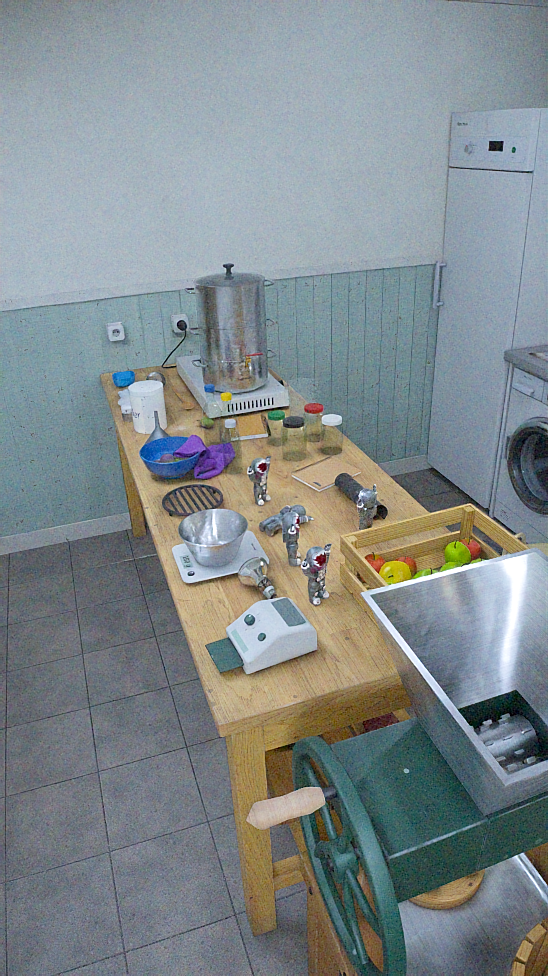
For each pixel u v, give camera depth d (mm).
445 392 3536
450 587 1010
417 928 1189
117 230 2773
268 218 2957
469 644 1031
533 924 1181
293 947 1615
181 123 2661
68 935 1655
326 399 3486
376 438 3711
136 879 1789
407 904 1230
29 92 2436
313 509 1862
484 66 2945
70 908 1719
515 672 1064
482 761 745
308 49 2681
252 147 2794
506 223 2792
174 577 1601
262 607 1357
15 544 3270
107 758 2160
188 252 2912
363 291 3271
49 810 1990
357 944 880
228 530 1679
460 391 3396
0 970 1577
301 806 782
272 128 2784
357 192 3033
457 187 3068
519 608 1052
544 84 3074
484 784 786
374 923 784
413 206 3152
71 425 3097
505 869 1280
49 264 2746
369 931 1042
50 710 2354
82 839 1901
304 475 2021
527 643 1052
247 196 2883
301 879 1606
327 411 3521
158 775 2096
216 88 2641
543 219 2727
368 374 3499
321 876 1005
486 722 1069
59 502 3256
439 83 2918
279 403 2510
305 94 2762
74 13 2363
